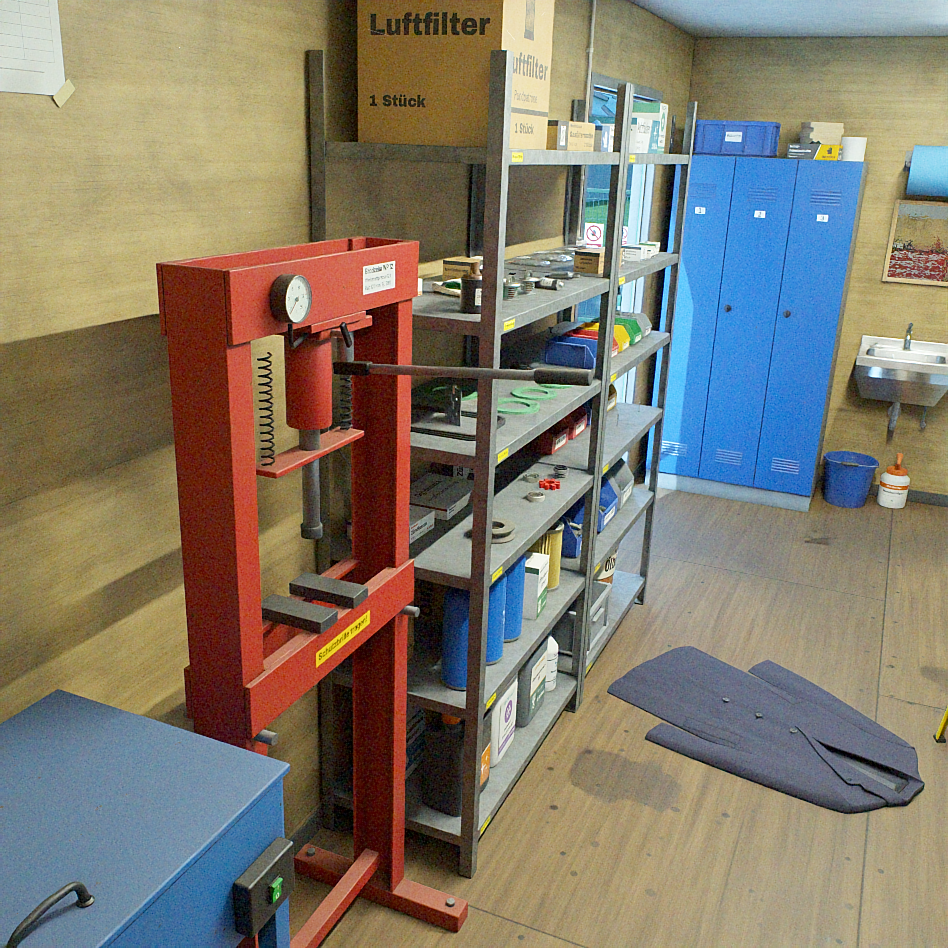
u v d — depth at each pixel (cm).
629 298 506.3
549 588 297.8
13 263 144.5
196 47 172.5
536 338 347.9
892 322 518.5
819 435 501.0
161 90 166.4
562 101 348.1
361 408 204.0
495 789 265.8
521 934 232.7
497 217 195.4
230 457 148.3
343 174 223.4
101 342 163.3
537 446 316.1
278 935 149.5
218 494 151.4
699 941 232.8
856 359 495.5
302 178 208.8
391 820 230.2
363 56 205.5
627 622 388.8
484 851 259.6
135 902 115.7
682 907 243.1
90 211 156.4
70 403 159.2
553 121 236.6
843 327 529.1
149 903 116.7
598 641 348.1
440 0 196.0
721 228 491.1
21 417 150.5
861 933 237.2
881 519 511.8
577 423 331.7
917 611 408.5
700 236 496.4
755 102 514.7
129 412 172.1
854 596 420.2
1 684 155.6
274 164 199.0
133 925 115.2
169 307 144.7
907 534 492.6
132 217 165.1
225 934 134.5
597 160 249.1
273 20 191.0
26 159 143.6
